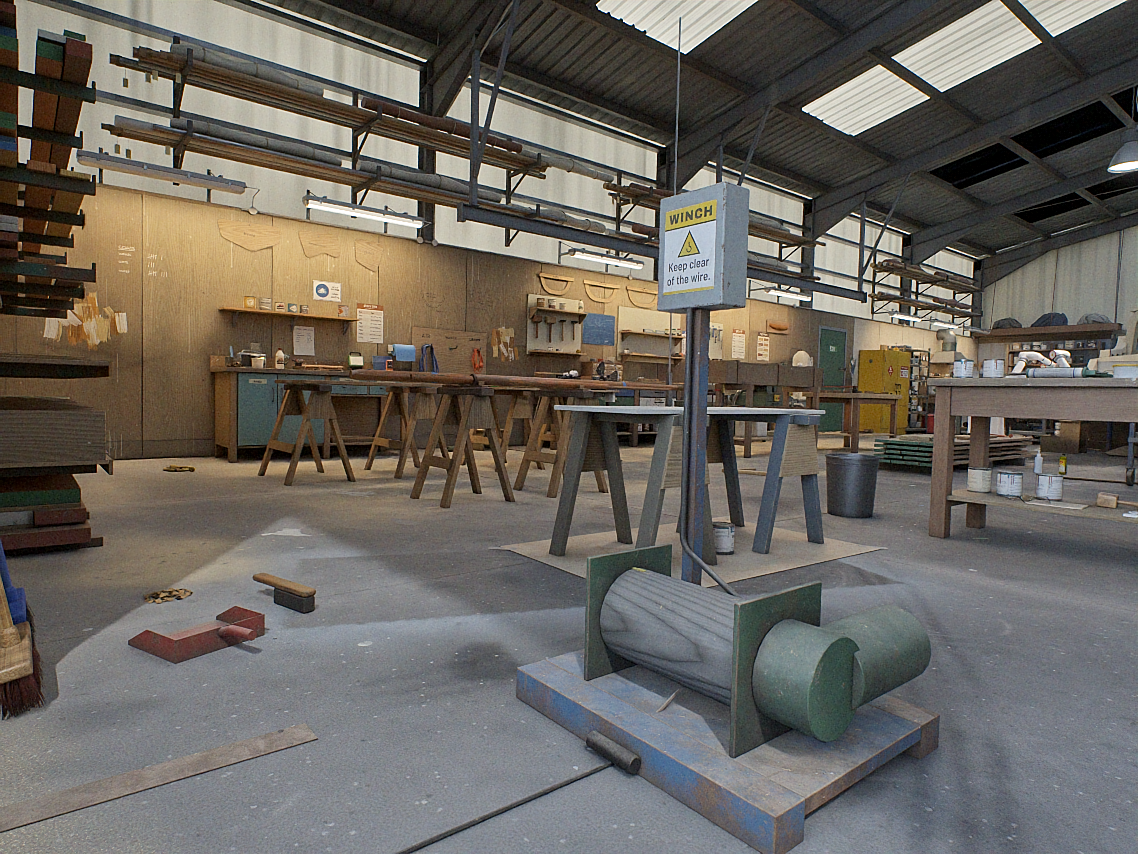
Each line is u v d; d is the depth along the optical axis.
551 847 1.039
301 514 3.719
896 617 1.338
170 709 1.450
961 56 9.040
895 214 14.336
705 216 1.709
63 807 1.101
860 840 1.074
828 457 4.141
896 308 15.549
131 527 3.275
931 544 3.337
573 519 3.769
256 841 1.036
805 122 10.056
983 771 1.284
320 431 6.611
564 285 9.227
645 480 5.593
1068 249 16.599
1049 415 3.134
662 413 2.567
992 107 10.438
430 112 7.898
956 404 3.445
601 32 7.889
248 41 6.866
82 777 1.193
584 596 2.336
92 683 1.567
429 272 7.969
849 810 1.152
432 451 4.371
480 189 8.457
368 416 7.539
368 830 1.069
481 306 8.429
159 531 3.202
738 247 1.703
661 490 2.559
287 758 1.270
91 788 1.154
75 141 3.356
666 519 3.840
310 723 1.405
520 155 8.052
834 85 9.434
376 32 7.538
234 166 6.836
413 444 6.054
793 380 8.613
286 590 2.129
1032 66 9.432
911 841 1.074
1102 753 1.362
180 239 6.365
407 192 7.491
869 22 7.930
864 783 1.234
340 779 1.206
